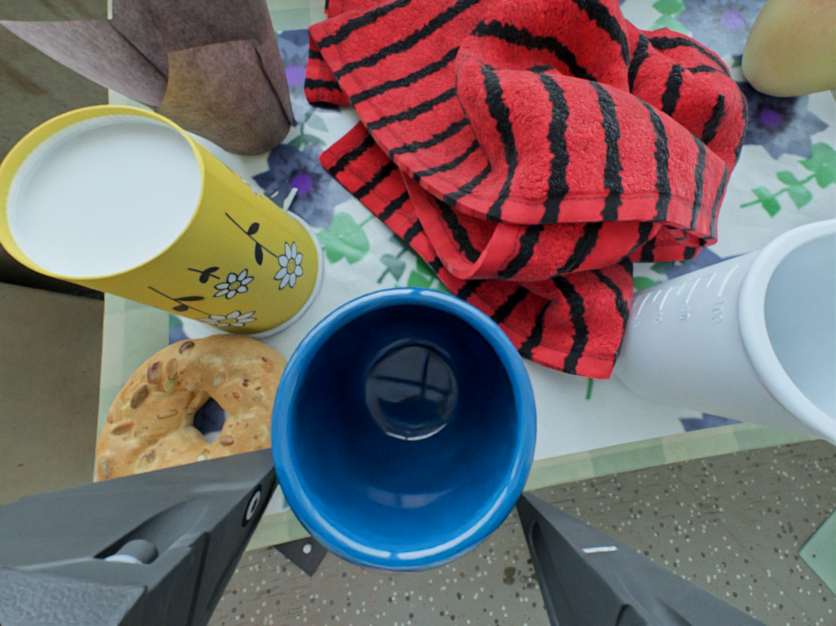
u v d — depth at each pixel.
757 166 0.217
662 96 0.178
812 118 0.226
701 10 0.244
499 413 0.130
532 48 0.181
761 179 0.215
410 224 0.187
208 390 0.156
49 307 0.813
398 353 0.174
